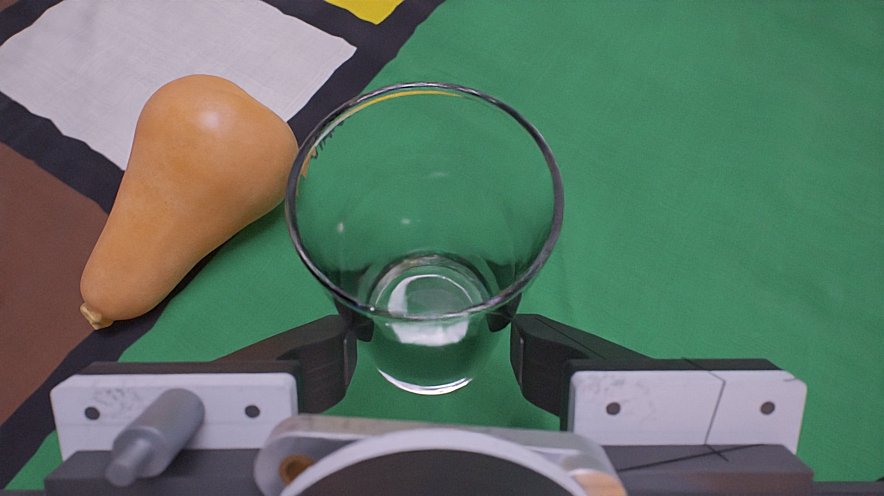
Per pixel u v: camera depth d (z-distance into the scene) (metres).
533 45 0.303
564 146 0.273
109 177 0.261
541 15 0.314
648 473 0.086
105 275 0.204
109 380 0.091
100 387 0.089
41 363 0.221
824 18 0.313
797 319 0.233
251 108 0.207
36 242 0.245
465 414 0.214
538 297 0.236
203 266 0.239
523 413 0.214
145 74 0.290
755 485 0.087
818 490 0.090
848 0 0.321
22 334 0.226
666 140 0.275
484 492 0.056
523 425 0.212
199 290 0.233
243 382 0.090
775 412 0.093
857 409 0.217
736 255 0.244
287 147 0.219
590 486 0.070
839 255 0.247
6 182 0.259
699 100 0.287
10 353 0.223
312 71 0.293
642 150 0.272
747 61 0.299
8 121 0.275
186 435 0.084
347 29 0.307
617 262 0.244
